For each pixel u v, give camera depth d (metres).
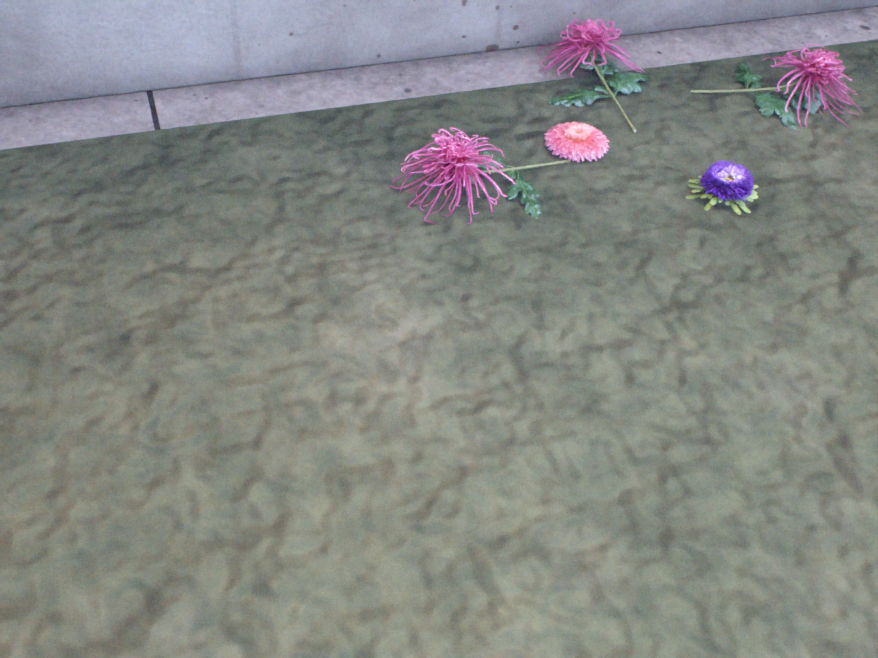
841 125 1.495
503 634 0.881
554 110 1.481
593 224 1.296
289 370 1.088
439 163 1.307
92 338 1.105
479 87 1.514
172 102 1.441
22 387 1.050
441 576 0.919
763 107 1.506
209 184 1.311
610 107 1.495
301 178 1.331
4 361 1.075
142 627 0.867
